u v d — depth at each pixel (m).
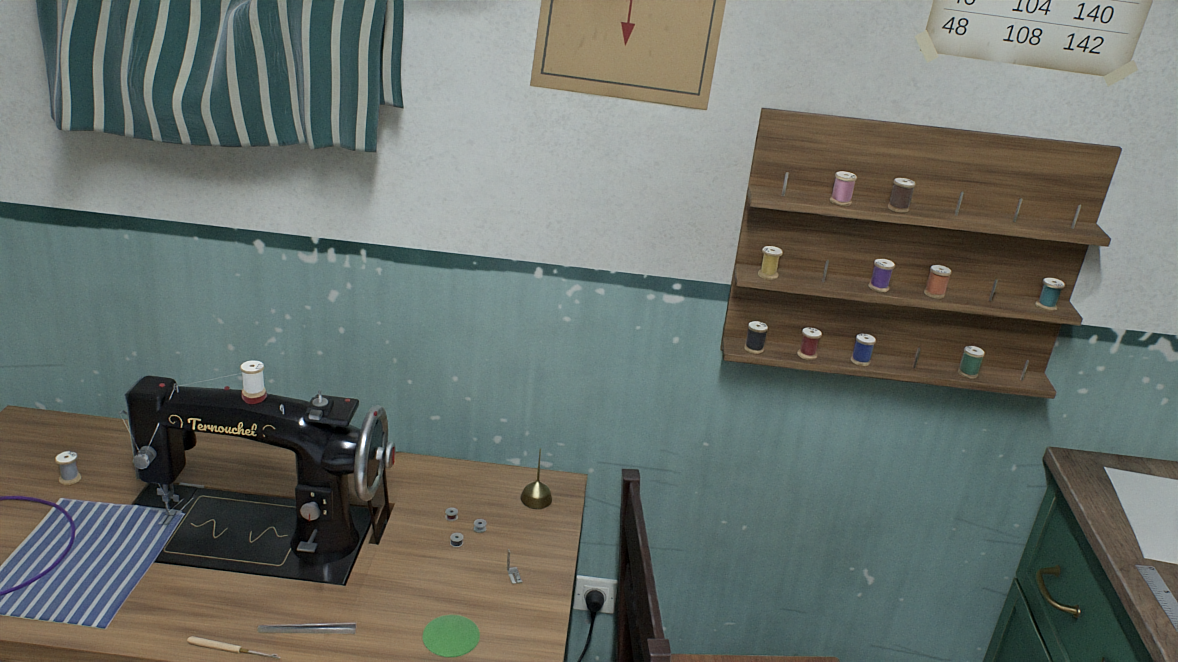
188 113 1.507
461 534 1.615
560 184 1.642
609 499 1.924
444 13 1.531
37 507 1.600
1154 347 1.694
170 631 1.403
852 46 1.508
